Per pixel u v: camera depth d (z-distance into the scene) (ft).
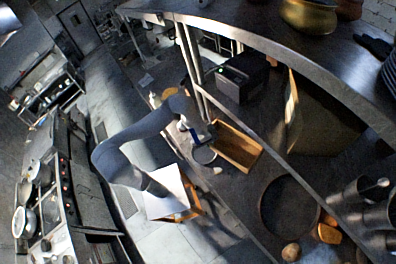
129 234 4.918
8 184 2.958
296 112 1.335
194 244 4.471
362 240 0.859
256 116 1.905
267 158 2.784
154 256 4.385
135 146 6.982
